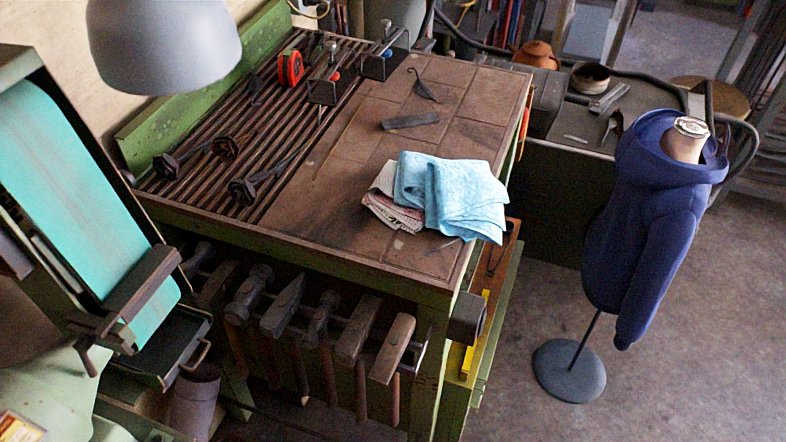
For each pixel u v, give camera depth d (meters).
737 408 1.790
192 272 1.001
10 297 0.876
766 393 1.827
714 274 2.166
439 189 0.921
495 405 1.786
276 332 0.910
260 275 0.970
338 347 0.876
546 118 1.590
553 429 1.734
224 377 1.517
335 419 1.746
